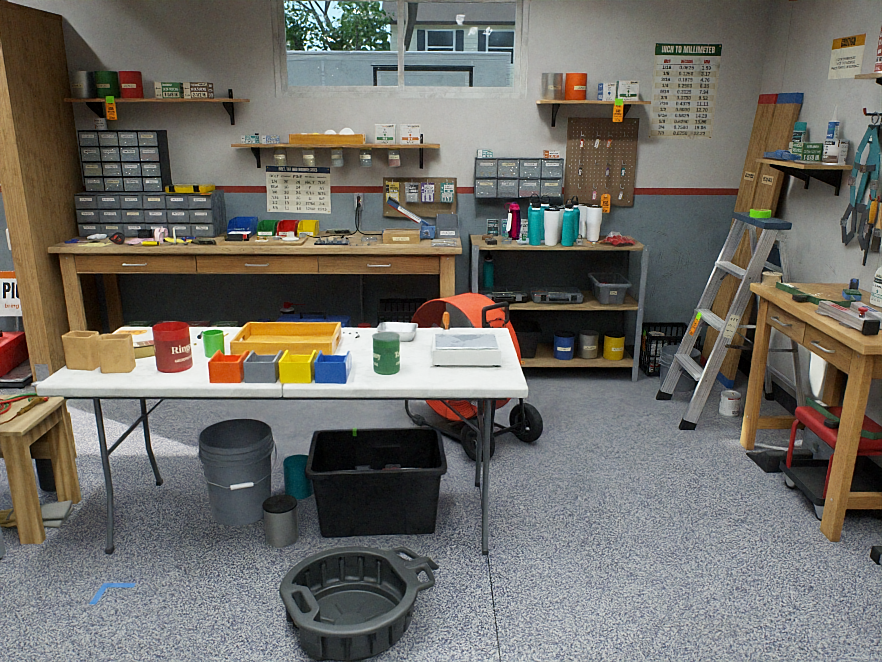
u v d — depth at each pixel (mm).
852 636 2372
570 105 4577
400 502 2880
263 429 3127
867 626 2419
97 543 2866
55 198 4350
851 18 3547
